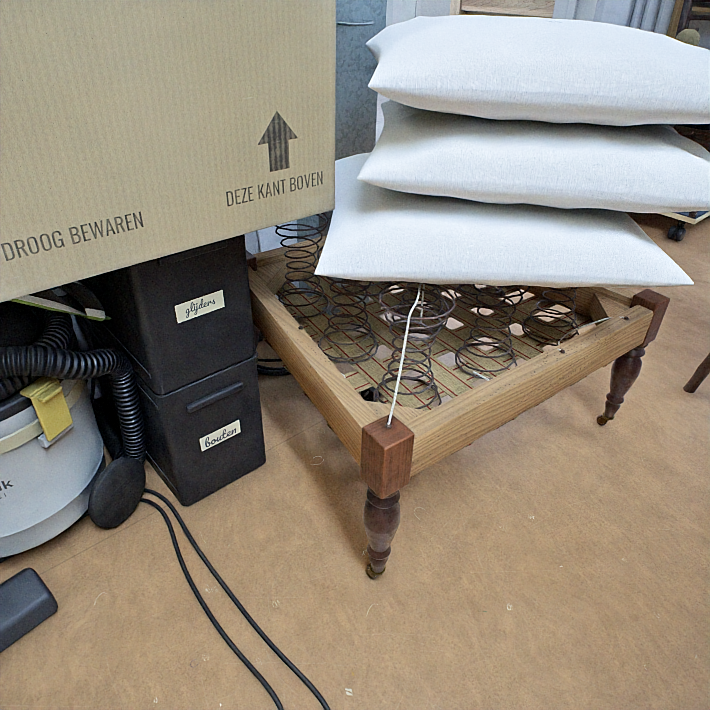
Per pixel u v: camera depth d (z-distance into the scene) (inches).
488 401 29.46
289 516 37.22
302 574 33.61
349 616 31.44
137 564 33.80
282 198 27.51
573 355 33.25
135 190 22.54
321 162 28.09
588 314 42.22
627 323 36.42
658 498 39.20
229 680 28.31
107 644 29.61
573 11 71.25
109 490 34.06
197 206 24.71
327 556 34.72
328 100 26.69
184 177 23.69
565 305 40.42
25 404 27.66
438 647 30.06
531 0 84.68
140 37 20.05
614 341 35.97
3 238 20.07
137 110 21.17
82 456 32.93
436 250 28.09
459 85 24.20
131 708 26.98
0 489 28.77
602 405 47.81
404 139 28.52
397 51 25.20
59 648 29.30
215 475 37.88
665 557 35.09
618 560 34.87
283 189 27.30
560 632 30.87
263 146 25.52
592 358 35.08
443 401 47.75
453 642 30.31
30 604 29.69
